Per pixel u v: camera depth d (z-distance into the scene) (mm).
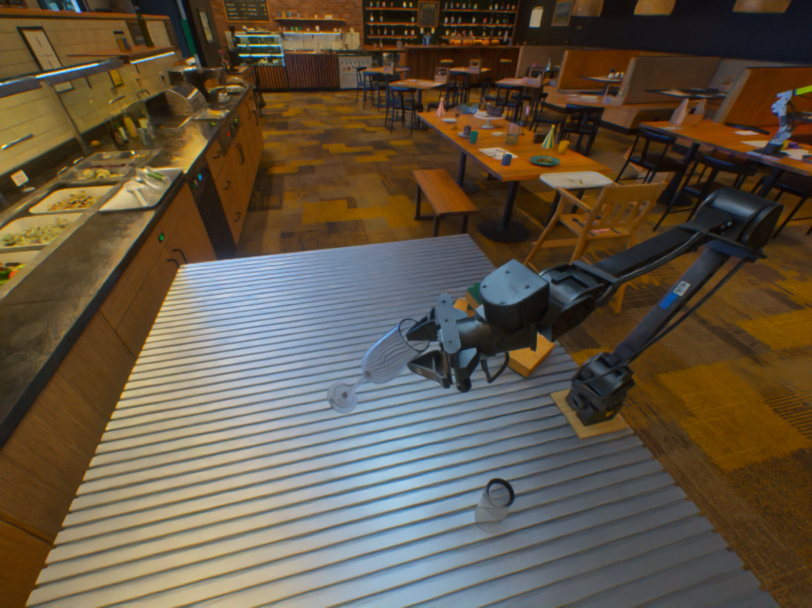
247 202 3464
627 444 827
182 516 706
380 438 832
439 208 2657
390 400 917
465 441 829
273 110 7843
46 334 915
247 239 3161
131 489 736
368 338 1097
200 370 998
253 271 1387
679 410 1794
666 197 3976
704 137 3305
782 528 1374
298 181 4335
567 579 633
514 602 599
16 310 989
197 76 3490
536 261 2918
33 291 1059
